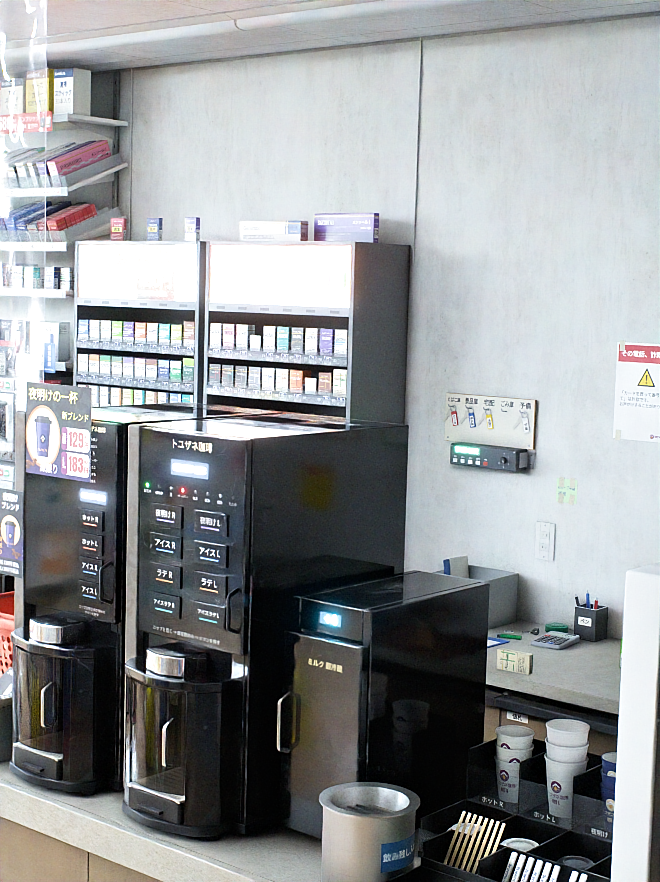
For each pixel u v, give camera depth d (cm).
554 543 470.4
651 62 439.0
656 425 445.1
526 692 404.6
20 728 307.5
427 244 495.6
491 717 416.9
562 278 463.0
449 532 497.0
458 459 484.2
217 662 277.9
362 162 511.3
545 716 401.3
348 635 268.6
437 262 493.4
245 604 270.8
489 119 476.8
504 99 472.7
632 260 447.0
